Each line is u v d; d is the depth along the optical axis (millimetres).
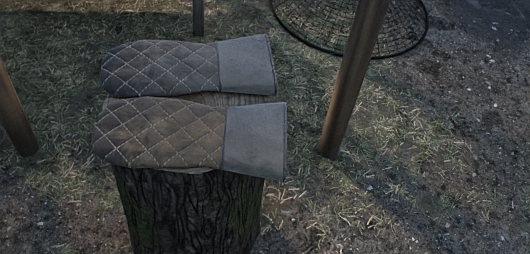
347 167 1432
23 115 1258
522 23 1998
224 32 1777
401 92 1657
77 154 1377
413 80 1702
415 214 1348
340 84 1215
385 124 1555
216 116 860
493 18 1998
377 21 1048
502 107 1656
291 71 1674
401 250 1272
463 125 1584
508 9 2055
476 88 1706
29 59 1605
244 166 800
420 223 1330
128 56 937
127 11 1809
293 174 1399
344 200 1358
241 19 1828
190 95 925
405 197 1381
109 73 908
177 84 904
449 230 1323
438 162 1474
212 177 835
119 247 1208
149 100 871
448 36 1886
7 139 1387
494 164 1489
